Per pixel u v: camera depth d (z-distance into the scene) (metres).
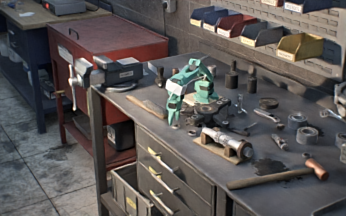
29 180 3.235
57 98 3.554
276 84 2.317
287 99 2.166
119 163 3.112
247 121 1.964
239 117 2.000
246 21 2.314
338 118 1.946
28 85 4.298
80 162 3.443
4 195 3.077
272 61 2.342
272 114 2.022
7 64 4.839
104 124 2.972
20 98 4.542
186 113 1.989
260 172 1.605
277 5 1.977
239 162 1.653
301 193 1.491
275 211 1.409
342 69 1.972
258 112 2.010
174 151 1.829
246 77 2.430
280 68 2.304
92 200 3.014
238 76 2.444
